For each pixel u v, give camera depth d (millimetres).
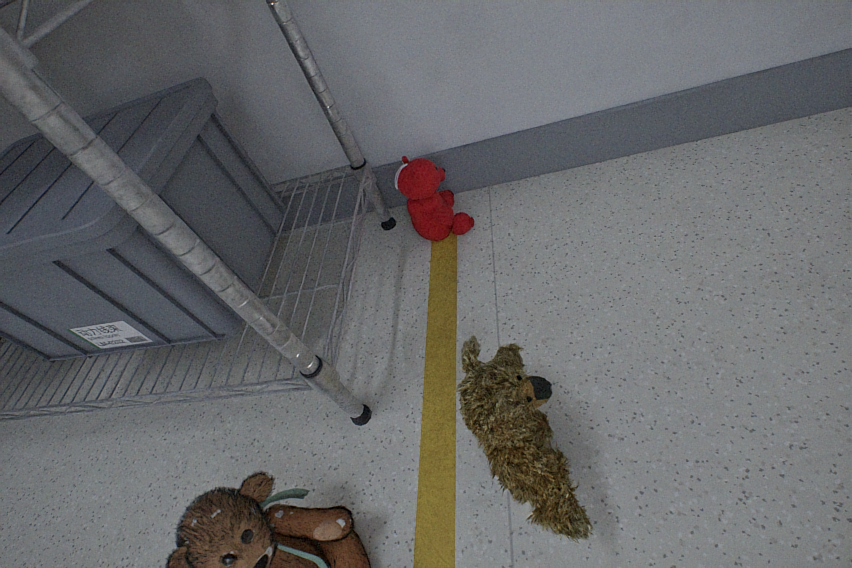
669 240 671
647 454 506
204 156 604
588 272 682
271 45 699
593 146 796
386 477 587
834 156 668
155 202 341
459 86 735
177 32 692
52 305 585
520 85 728
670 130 763
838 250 579
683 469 486
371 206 936
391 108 772
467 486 547
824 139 693
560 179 827
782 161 693
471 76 721
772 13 627
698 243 652
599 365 587
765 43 658
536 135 785
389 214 880
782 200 651
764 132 740
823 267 572
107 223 447
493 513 520
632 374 566
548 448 526
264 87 755
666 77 705
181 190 557
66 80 764
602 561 460
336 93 756
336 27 673
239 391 580
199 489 667
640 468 500
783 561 416
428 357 680
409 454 596
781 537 427
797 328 537
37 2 669
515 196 838
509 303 694
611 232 715
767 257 605
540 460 401
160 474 707
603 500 492
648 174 765
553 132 778
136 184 327
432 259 806
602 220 736
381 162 862
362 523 560
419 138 816
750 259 611
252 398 742
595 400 561
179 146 551
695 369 546
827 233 598
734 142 748
